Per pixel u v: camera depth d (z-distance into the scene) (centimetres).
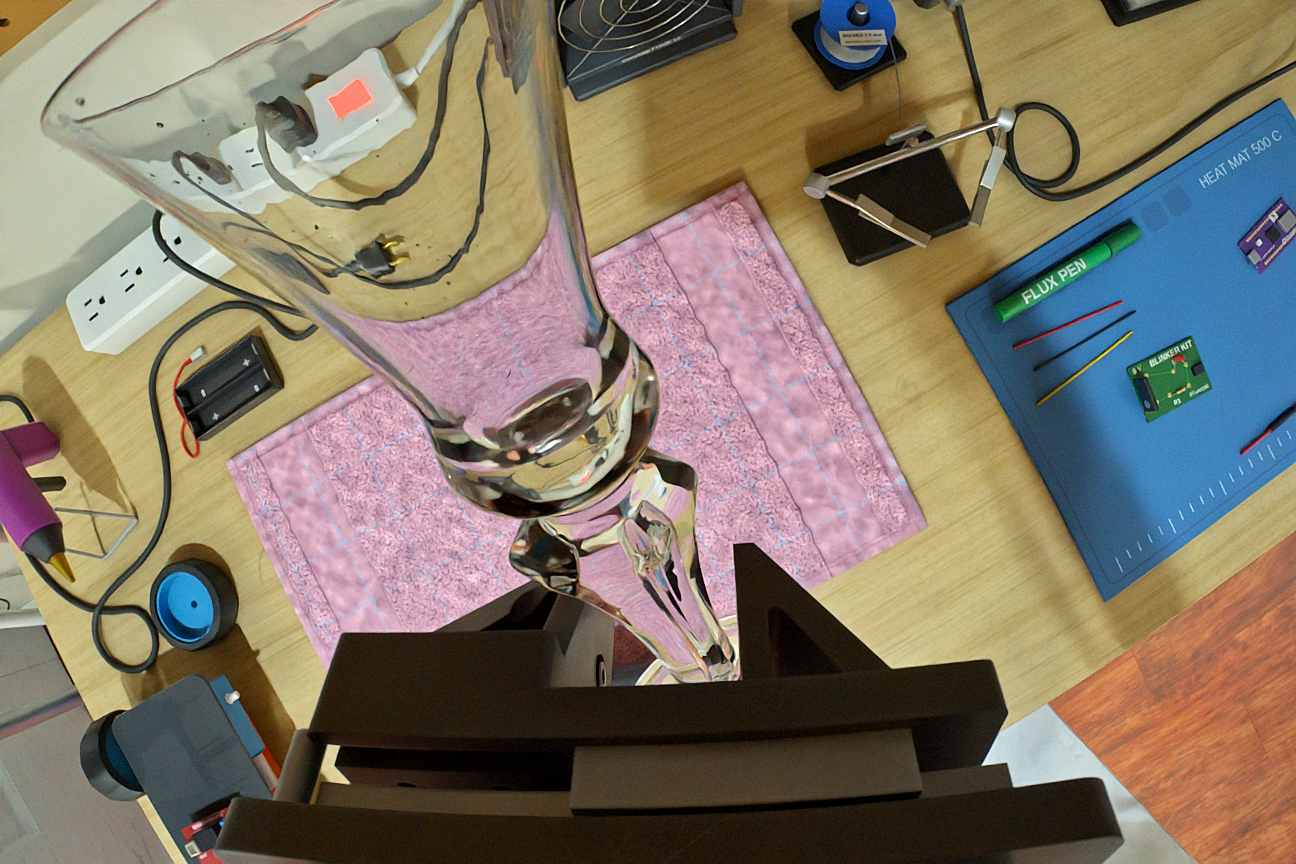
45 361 51.7
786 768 8.1
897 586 46.2
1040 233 45.6
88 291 47.7
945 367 46.1
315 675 49.4
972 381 45.9
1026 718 54.0
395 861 7.5
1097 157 45.2
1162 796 116.7
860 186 45.3
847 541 46.1
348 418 48.9
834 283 46.7
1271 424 43.5
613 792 8.1
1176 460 44.3
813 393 46.4
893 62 45.9
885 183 45.1
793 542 46.4
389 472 48.6
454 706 9.0
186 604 49.3
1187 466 44.2
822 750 8.2
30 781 113.8
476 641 9.8
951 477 46.0
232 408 49.9
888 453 45.9
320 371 49.5
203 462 50.3
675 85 47.7
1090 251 44.0
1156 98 44.8
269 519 49.3
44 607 51.6
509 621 11.9
